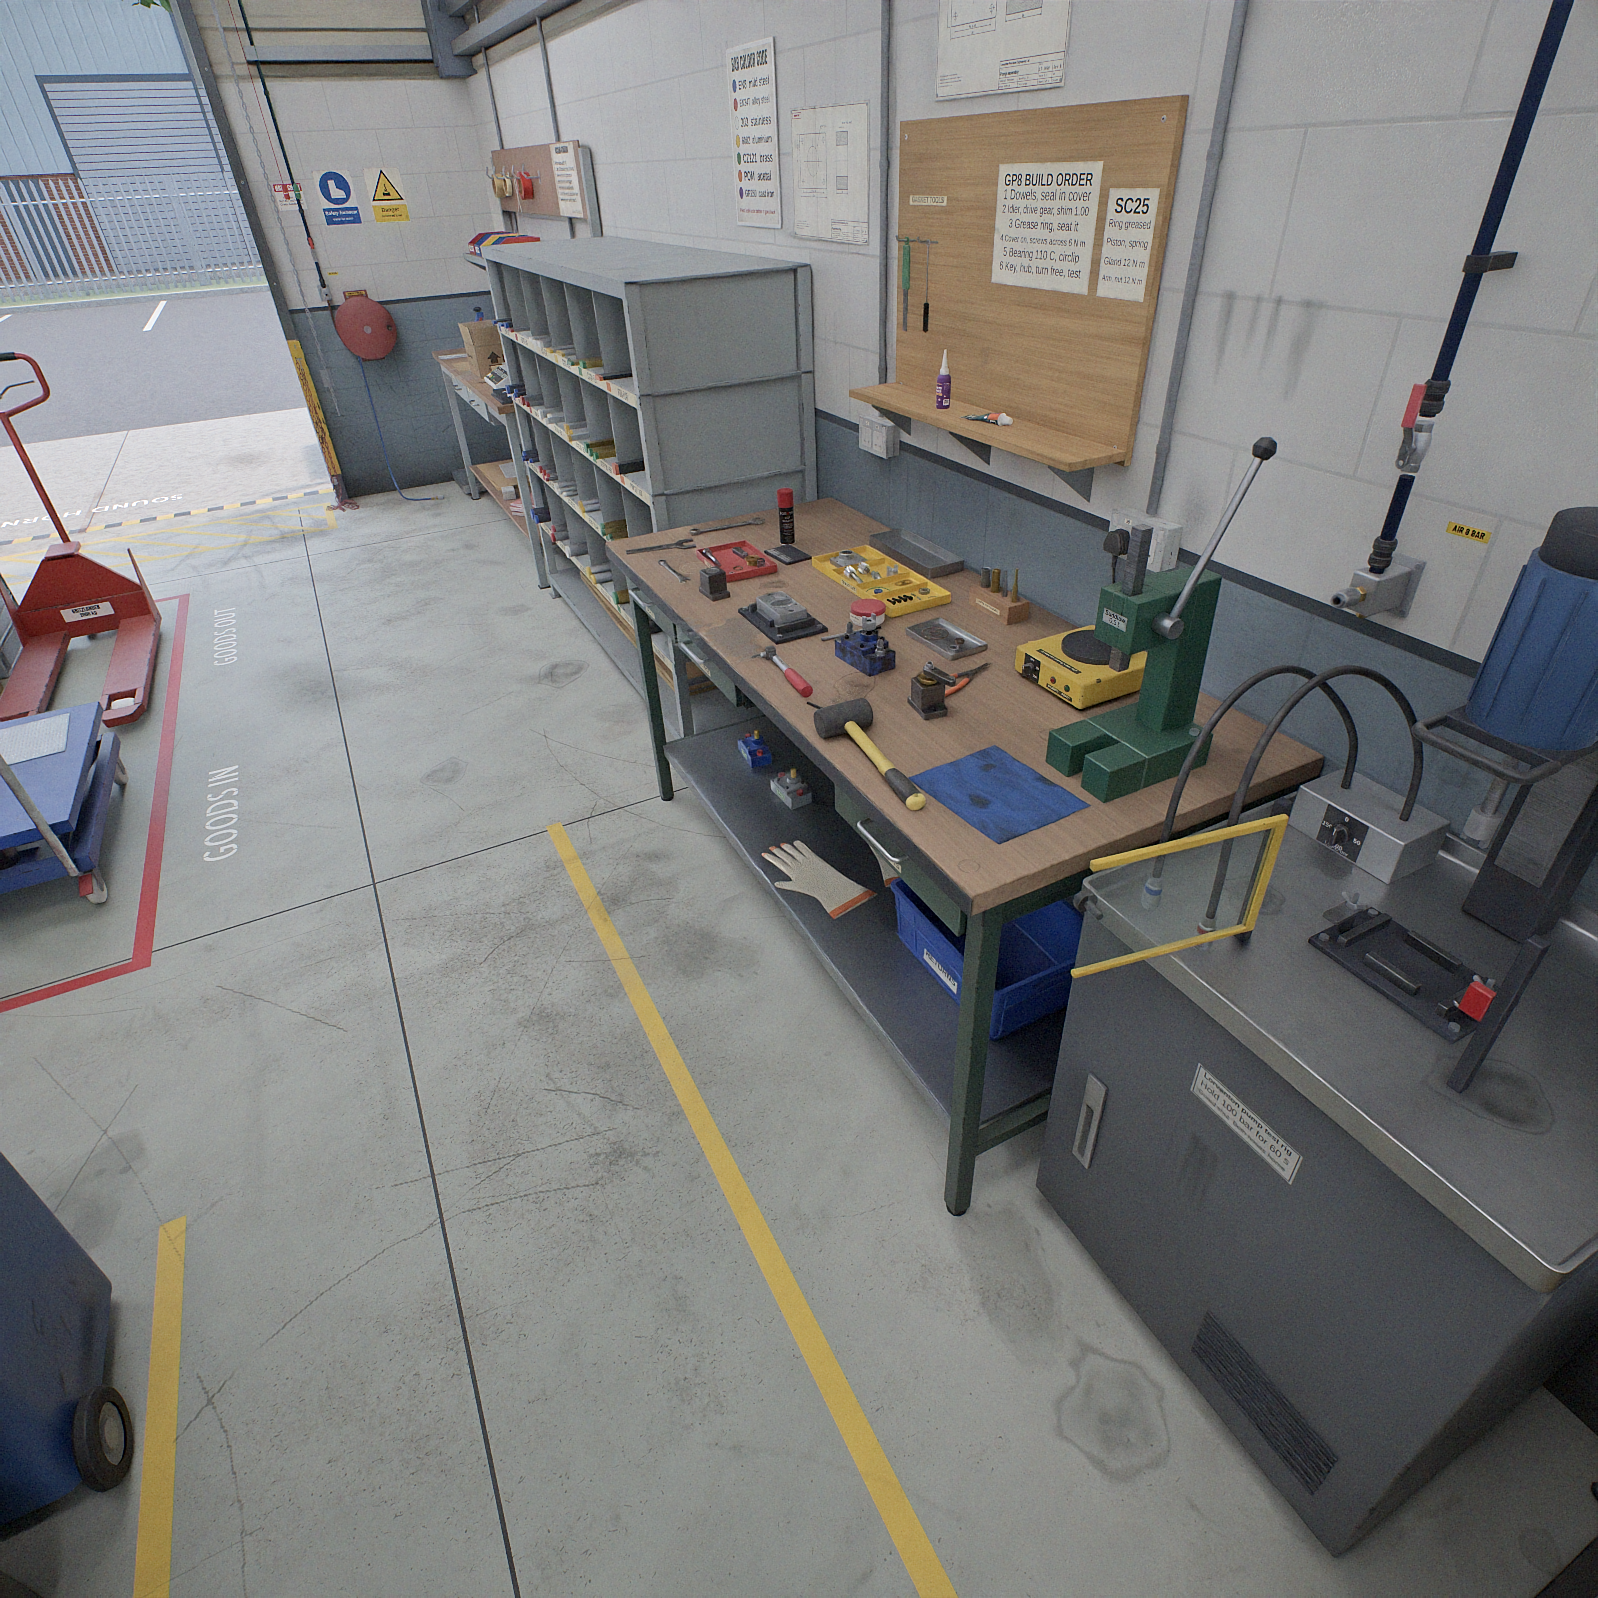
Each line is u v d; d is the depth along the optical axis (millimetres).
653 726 2989
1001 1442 1559
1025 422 2004
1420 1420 1122
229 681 4069
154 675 4151
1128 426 1765
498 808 3171
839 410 2750
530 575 4975
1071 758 1566
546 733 3578
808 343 2756
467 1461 1570
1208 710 1752
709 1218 1911
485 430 6495
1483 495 1275
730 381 2711
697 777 2877
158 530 5904
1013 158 1827
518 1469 1557
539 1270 1836
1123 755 1518
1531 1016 1184
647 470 2741
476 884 2838
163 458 7466
